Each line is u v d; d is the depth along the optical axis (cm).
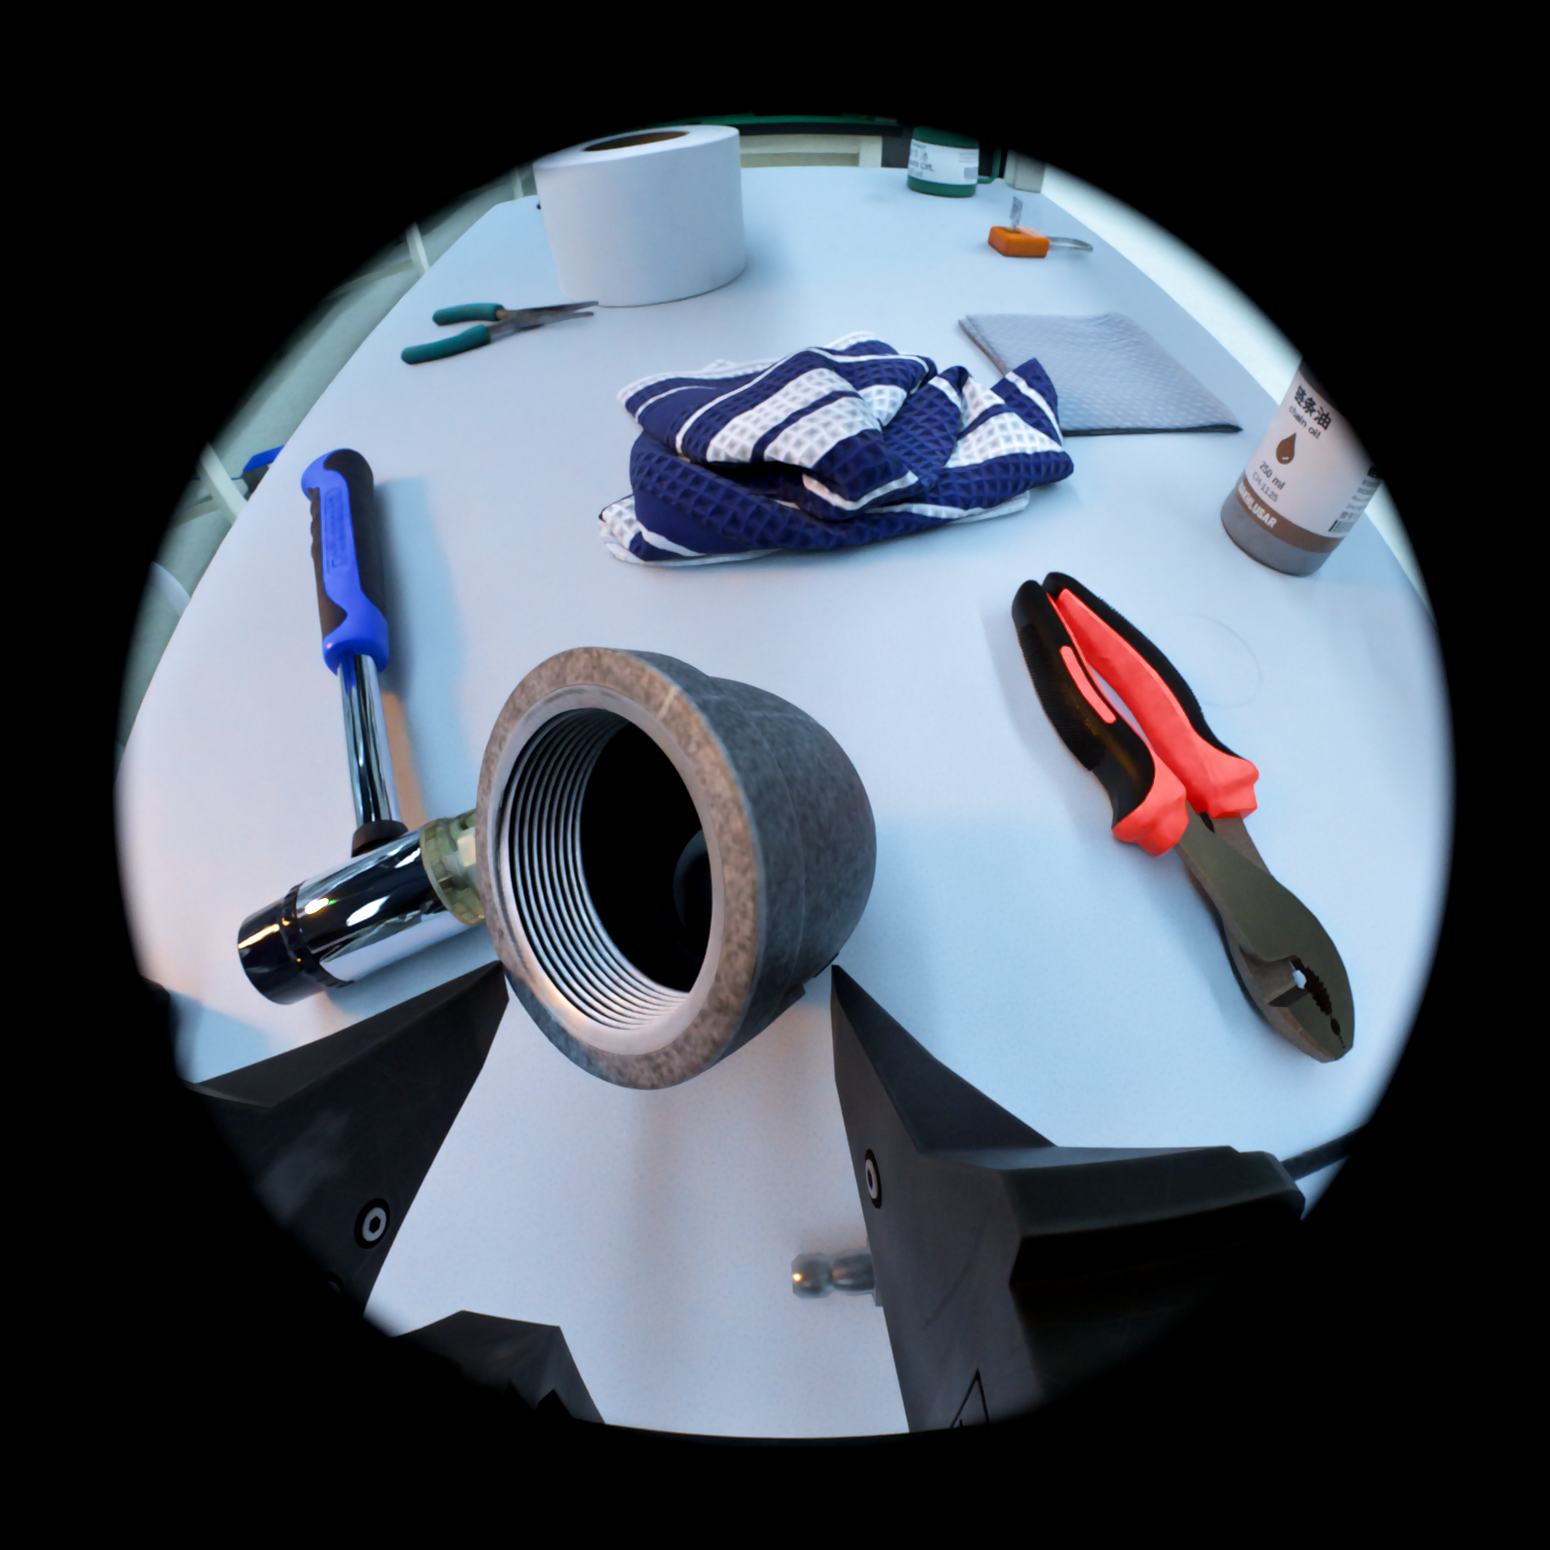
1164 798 17.9
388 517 28.5
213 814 20.5
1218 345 38.1
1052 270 43.3
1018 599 22.9
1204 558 26.2
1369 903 18.2
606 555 26.4
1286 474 22.5
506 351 36.8
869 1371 12.9
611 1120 15.9
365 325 221.1
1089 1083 16.1
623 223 34.1
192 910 18.7
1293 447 21.6
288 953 15.0
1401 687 22.7
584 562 26.2
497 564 26.4
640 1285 14.0
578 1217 14.7
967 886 19.0
